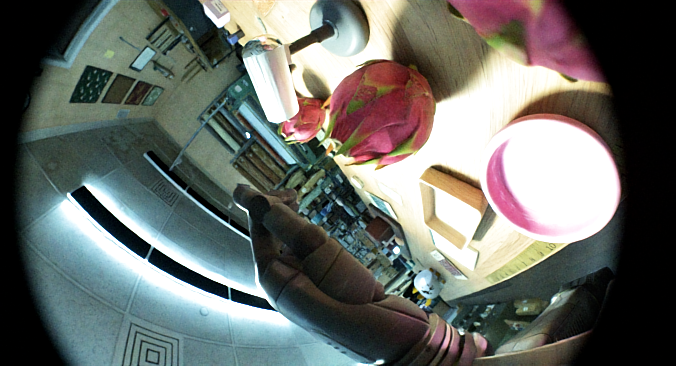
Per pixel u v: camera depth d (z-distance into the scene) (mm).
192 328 898
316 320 60
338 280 66
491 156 76
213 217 2927
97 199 593
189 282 1297
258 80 114
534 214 57
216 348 908
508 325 667
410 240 588
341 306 61
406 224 493
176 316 854
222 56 2485
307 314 62
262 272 77
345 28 104
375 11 77
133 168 1411
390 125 86
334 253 75
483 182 97
